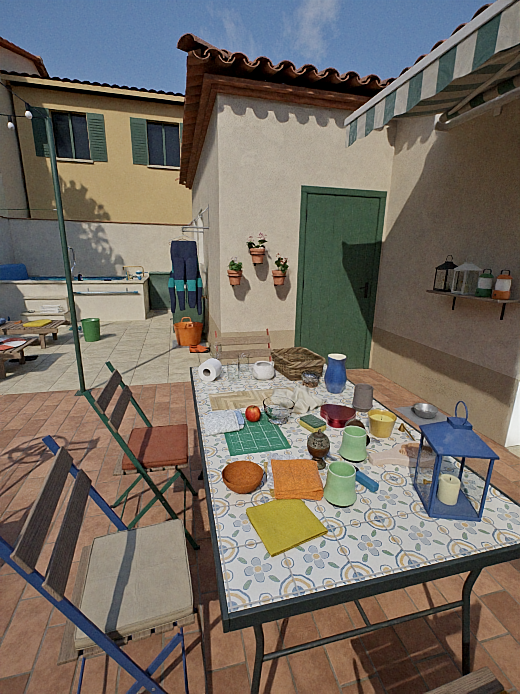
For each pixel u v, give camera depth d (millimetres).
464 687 771
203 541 1703
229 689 1127
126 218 10245
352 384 1806
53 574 739
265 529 829
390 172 3779
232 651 1235
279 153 3443
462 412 2984
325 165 3586
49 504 847
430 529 853
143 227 8621
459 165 2892
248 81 3098
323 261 3856
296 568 740
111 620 860
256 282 3726
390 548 796
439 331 3202
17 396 3346
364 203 3799
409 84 1991
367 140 3627
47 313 6277
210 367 1782
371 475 1059
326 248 3825
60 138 9508
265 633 1295
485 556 780
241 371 1974
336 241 3833
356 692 1125
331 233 3795
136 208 10242
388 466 1106
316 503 935
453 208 2975
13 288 6494
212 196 3934
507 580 1527
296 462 1043
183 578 978
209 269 4683
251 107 3274
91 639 827
